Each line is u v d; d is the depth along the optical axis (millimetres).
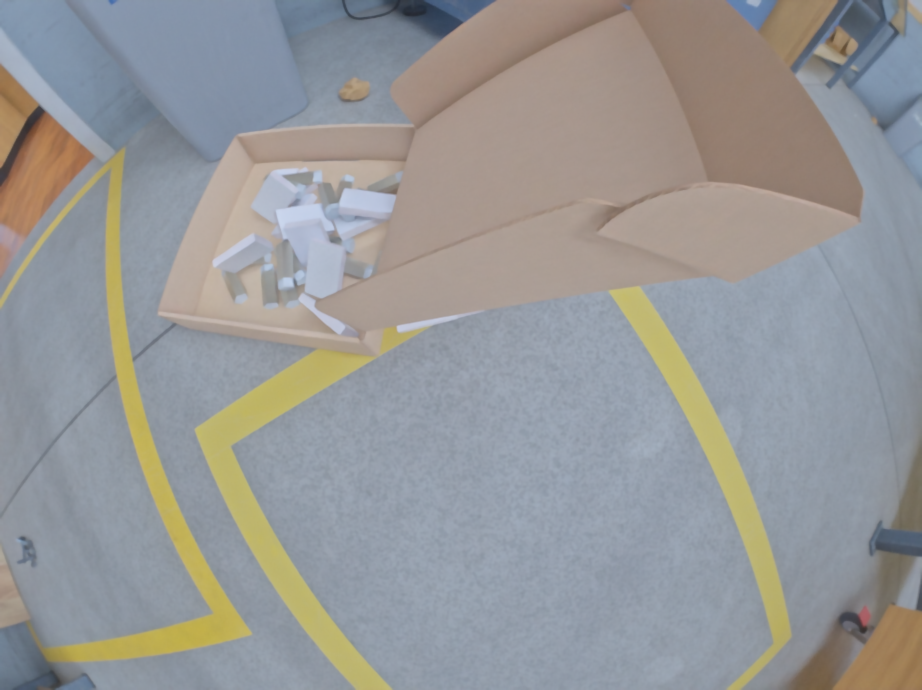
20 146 668
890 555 286
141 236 448
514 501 367
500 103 272
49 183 523
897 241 517
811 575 315
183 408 384
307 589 336
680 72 136
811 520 343
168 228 450
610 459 378
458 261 156
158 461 365
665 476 372
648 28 159
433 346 407
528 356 405
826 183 62
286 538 351
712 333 415
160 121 529
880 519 321
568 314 417
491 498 368
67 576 289
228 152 399
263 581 336
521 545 355
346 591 338
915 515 298
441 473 374
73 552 307
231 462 370
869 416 381
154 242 444
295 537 352
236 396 390
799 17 284
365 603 335
